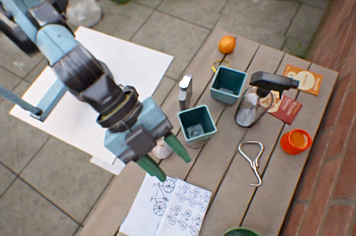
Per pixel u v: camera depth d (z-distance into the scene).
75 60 0.231
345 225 0.330
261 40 1.660
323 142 0.548
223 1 1.864
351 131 0.451
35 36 0.261
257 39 1.667
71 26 1.899
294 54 1.582
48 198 1.316
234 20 1.764
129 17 1.884
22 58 1.797
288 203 0.521
